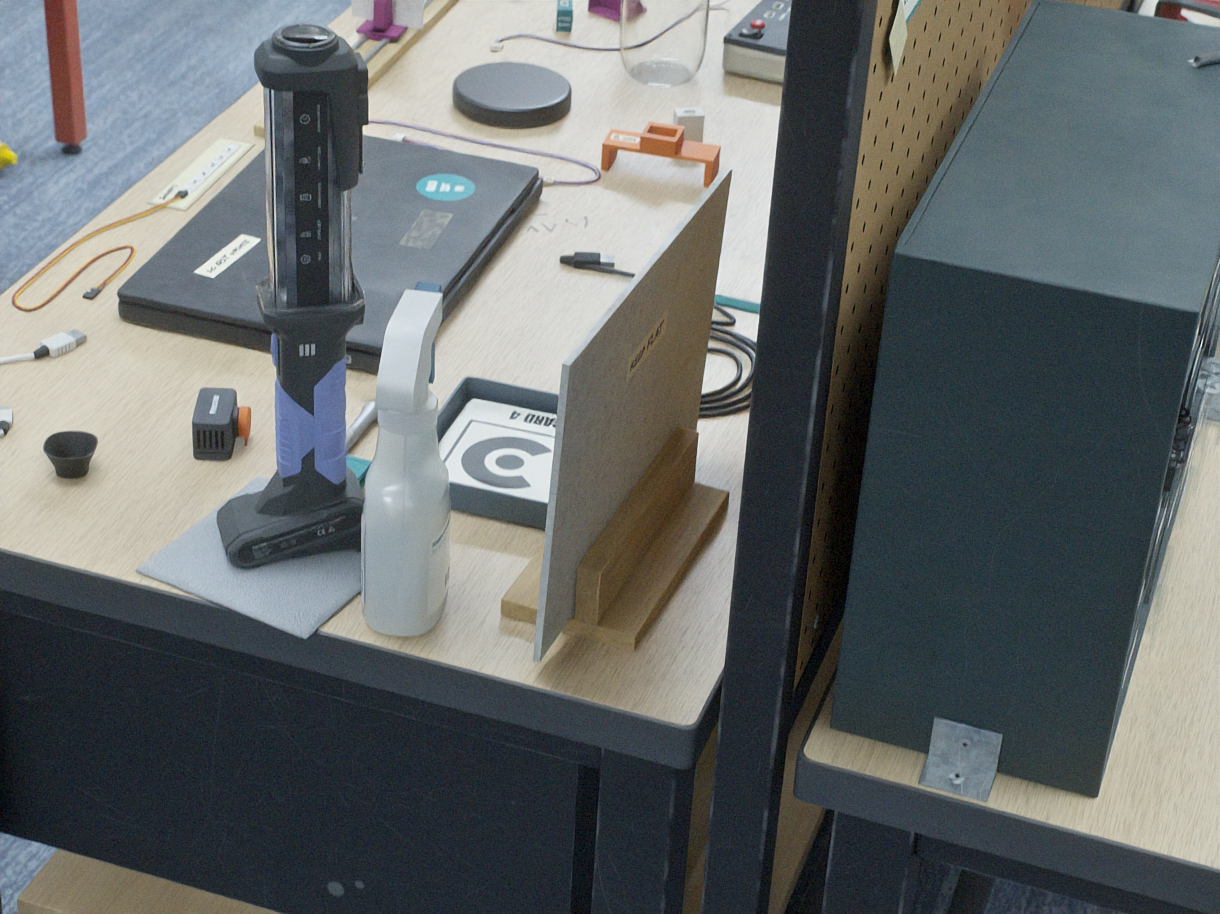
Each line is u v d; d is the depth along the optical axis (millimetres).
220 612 1513
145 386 1727
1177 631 1541
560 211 1991
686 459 1601
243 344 1777
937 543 1348
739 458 1686
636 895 1568
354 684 1574
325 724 1659
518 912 1686
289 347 1472
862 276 1347
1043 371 1273
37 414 1688
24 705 1750
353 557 1559
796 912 2611
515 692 1463
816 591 1439
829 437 1362
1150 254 1277
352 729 1653
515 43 2277
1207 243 1291
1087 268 1261
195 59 4412
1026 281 1250
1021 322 1263
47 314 1805
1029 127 1405
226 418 1640
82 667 1711
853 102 1205
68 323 1796
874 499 1347
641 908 1572
